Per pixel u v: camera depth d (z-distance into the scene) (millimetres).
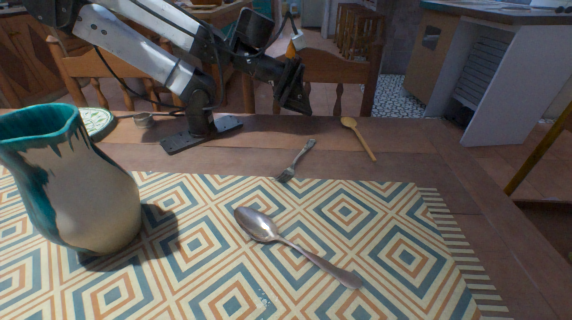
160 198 424
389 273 313
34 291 297
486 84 1721
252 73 504
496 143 1808
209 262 328
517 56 1397
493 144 1811
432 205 405
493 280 305
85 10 385
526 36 1329
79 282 307
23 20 2248
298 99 528
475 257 330
